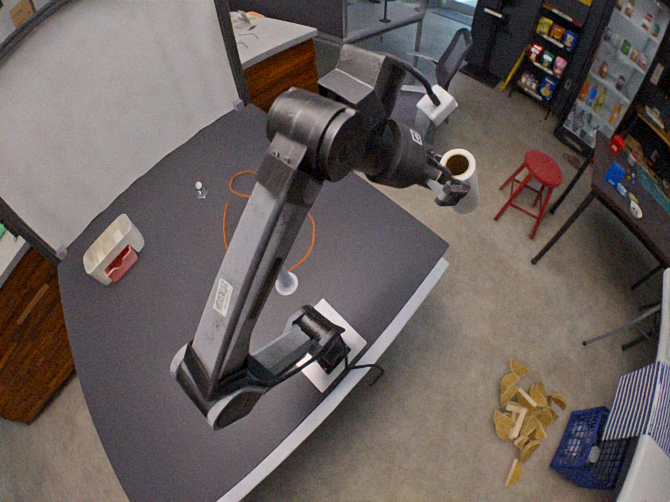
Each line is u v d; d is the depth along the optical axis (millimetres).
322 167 209
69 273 759
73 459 923
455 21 4013
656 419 408
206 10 802
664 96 1260
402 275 733
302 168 210
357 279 733
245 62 1199
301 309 523
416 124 320
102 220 883
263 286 230
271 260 222
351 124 204
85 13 471
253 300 227
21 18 915
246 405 279
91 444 1009
